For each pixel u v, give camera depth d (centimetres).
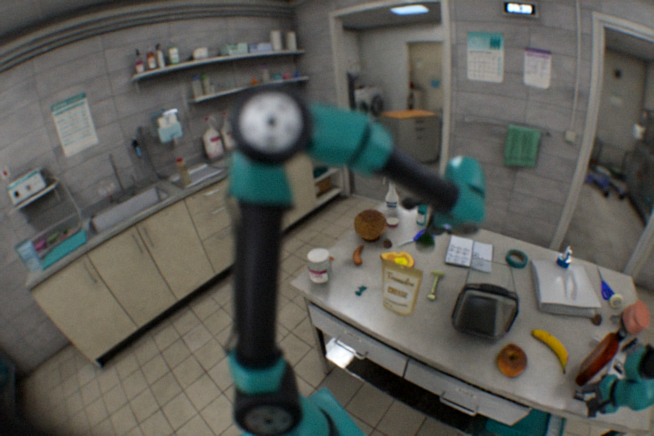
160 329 167.6
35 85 90.9
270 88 28.5
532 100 149.2
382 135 34.6
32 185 98.9
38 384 97.2
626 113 276.1
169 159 201.6
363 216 109.5
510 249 92.6
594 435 57.8
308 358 146.5
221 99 224.4
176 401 117.9
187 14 163.3
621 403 22.4
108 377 123.8
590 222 214.8
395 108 549.4
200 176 187.7
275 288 35.8
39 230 118.8
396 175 36.8
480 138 193.0
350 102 317.2
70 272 108.8
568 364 47.8
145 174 183.2
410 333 71.7
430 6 295.2
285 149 30.2
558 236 175.1
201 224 183.9
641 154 212.5
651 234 106.1
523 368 50.9
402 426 103.1
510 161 176.5
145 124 175.1
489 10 135.1
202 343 158.0
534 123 156.1
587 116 122.3
